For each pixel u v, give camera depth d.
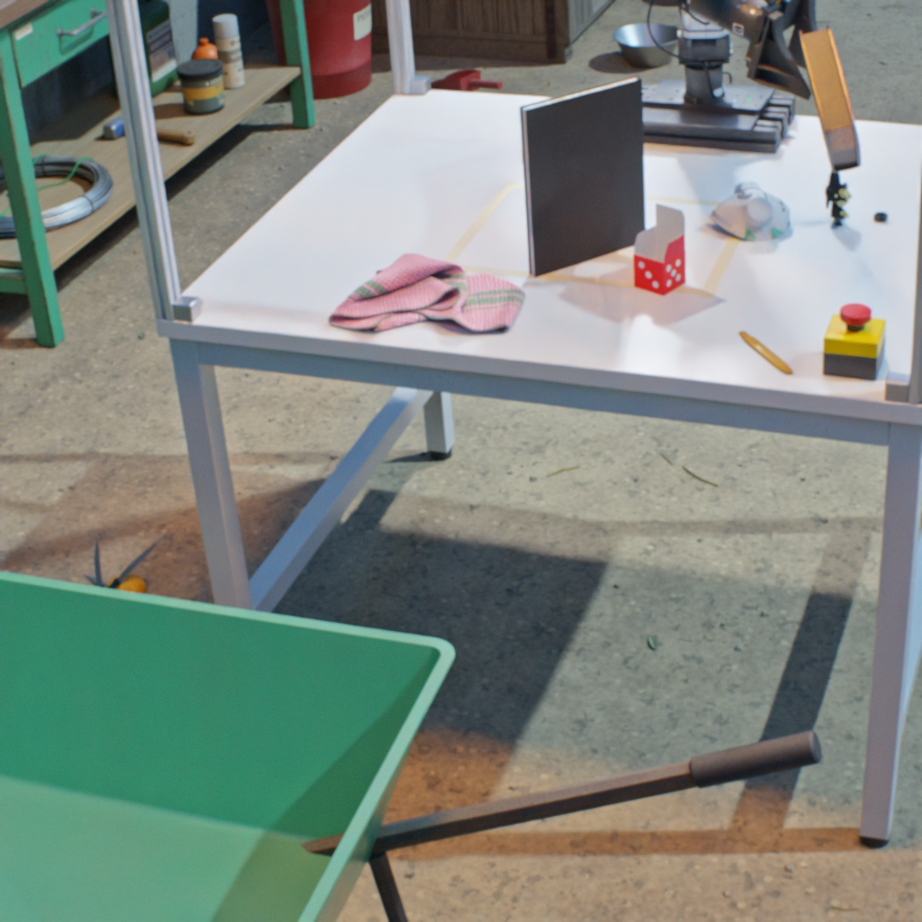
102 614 2.170
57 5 3.893
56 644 2.201
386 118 3.099
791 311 2.394
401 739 1.905
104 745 2.213
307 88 5.096
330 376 2.459
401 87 3.195
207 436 2.590
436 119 3.078
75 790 2.242
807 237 2.586
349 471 3.127
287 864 2.115
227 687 2.137
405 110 3.126
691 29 2.803
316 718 2.108
